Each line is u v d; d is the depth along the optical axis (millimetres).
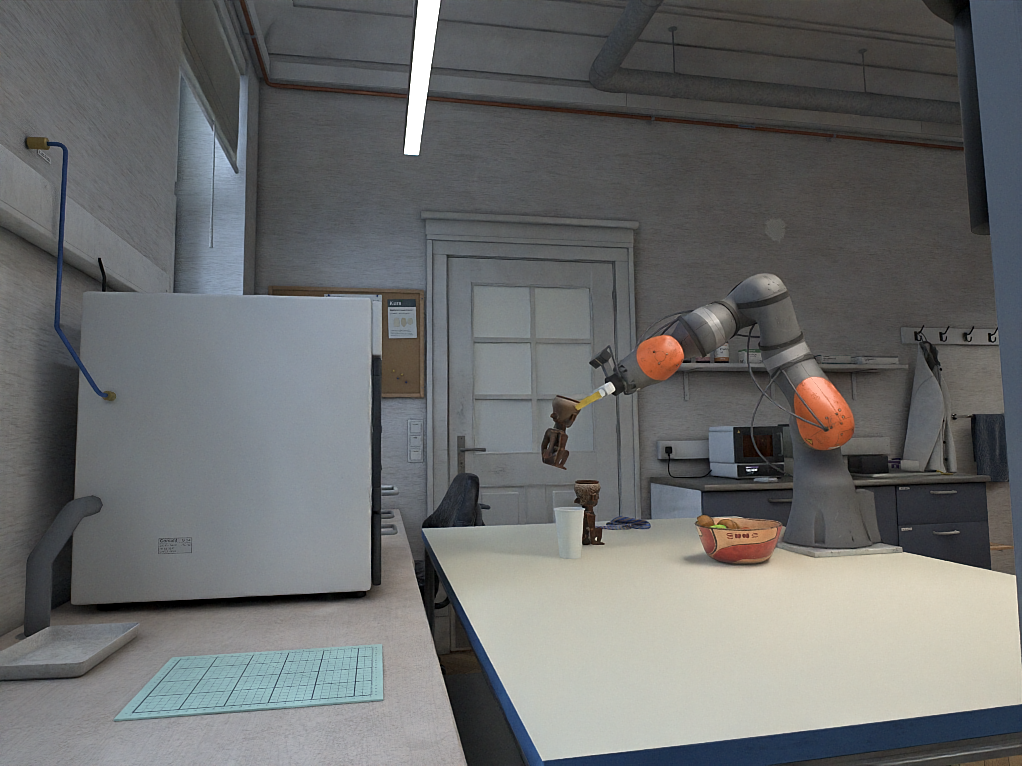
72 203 1277
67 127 1365
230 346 1296
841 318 4090
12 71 1154
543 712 830
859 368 3854
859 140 4229
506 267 3722
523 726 796
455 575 1668
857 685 899
